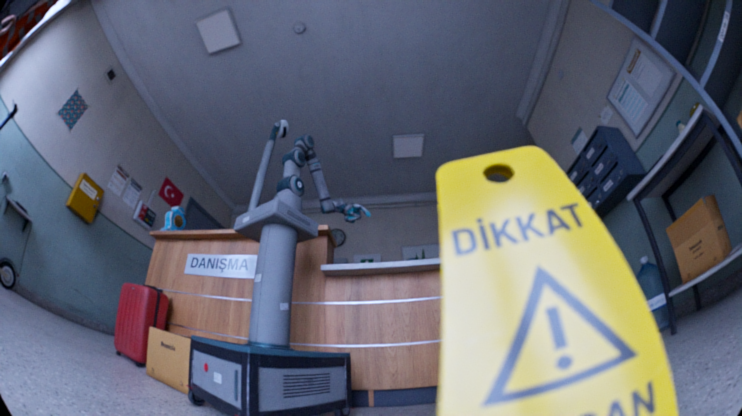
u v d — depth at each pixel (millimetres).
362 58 2249
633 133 1123
